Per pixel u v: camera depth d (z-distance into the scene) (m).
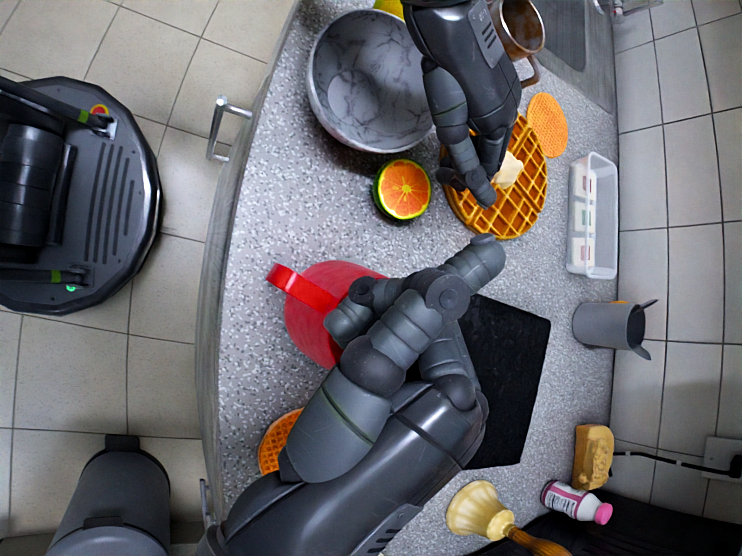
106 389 0.513
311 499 0.074
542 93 0.570
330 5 0.332
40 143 0.346
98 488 0.336
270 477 0.080
